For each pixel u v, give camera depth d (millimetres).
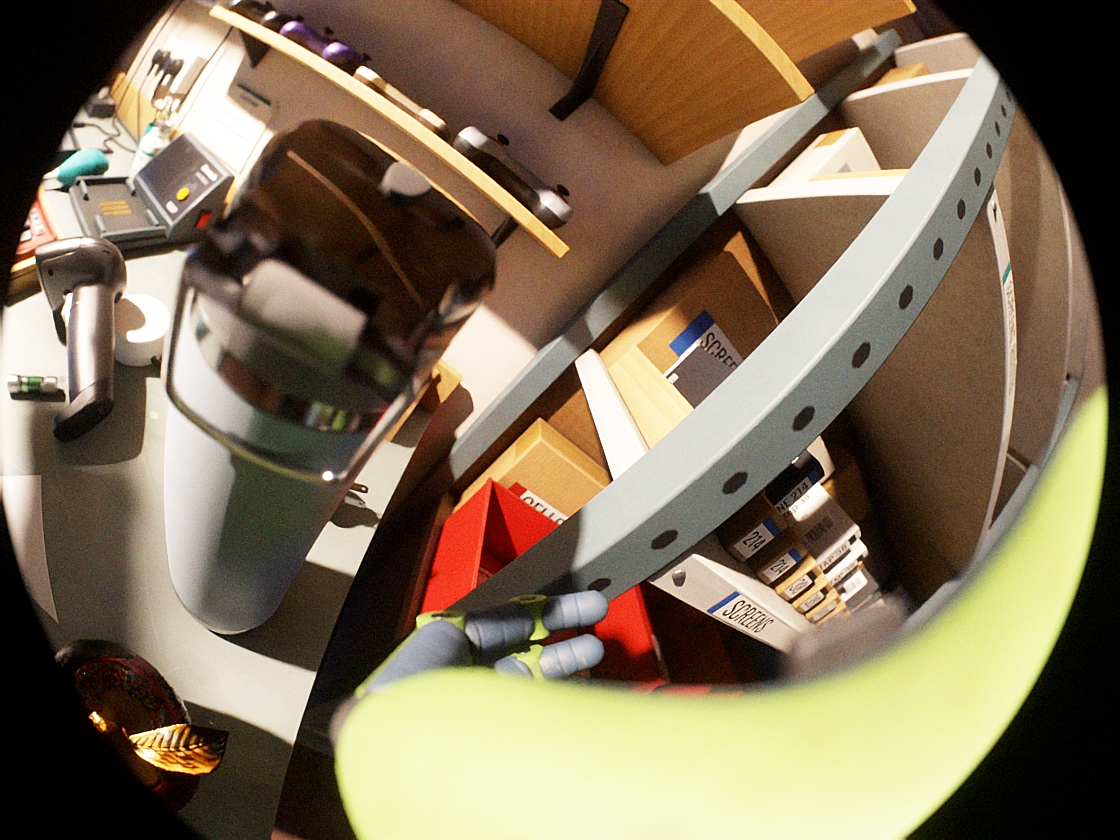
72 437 86
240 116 296
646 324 408
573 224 430
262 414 64
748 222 389
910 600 1031
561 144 384
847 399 120
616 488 164
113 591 76
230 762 69
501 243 430
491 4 243
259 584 106
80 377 91
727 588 169
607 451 262
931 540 419
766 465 131
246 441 66
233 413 62
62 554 52
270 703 118
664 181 407
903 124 223
